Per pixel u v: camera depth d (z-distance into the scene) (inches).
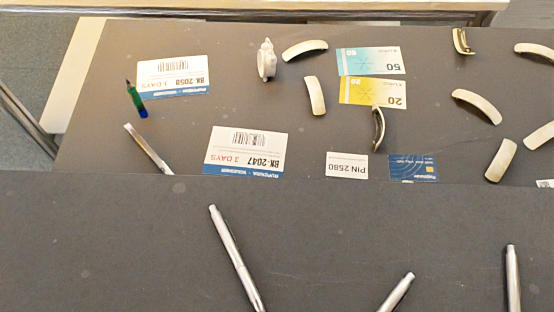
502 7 38.85
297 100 34.31
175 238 18.57
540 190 19.68
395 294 16.90
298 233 18.64
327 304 17.10
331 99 34.34
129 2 39.36
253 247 18.33
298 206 19.31
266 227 18.80
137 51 37.20
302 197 19.54
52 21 88.07
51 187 19.92
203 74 35.78
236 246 18.19
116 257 18.16
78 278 17.72
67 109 64.92
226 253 18.20
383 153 31.64
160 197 19.60
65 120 63.85
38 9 41.19
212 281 17.60
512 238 18.50
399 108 33.81
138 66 36.28
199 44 37.63
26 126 58.35
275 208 19.27
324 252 18.20
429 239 18.49
